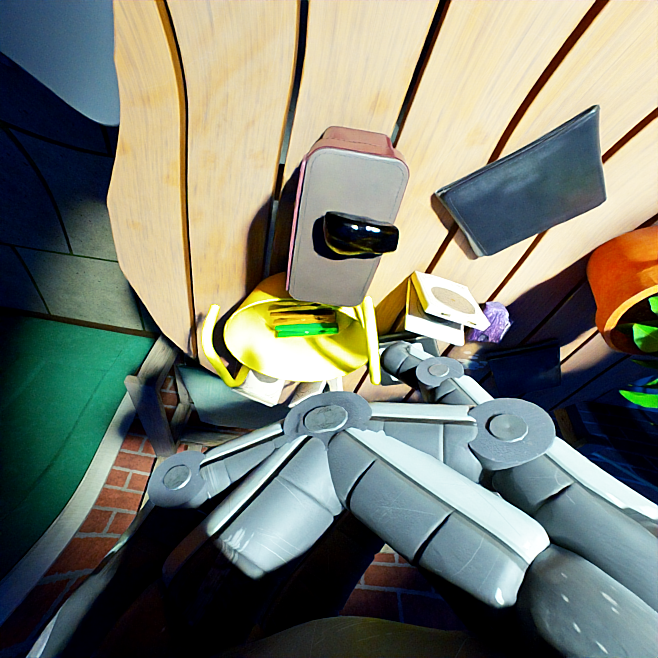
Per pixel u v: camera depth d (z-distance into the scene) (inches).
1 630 35.93
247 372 16.41
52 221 44.92
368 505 2.40
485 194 11.13
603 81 9.27
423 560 2.03
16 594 36.39
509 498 2.30
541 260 13.53
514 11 8.46
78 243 47.74
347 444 2.74
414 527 2.12
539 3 8.45
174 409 53.68
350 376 20.81
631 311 11.51
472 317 12.56
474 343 17.72
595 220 11.91
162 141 10.87
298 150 10.98
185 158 11.83
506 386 19.60
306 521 2.52
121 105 10.11
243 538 2.35
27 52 18.22
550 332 16.70
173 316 17.66
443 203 11.79
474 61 8.83
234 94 9.68
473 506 2.10
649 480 60.21
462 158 10.75
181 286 16.00
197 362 40.02
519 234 12.16
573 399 21.34
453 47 8.68
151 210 12.99
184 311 17.31
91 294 55.85
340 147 7.84
